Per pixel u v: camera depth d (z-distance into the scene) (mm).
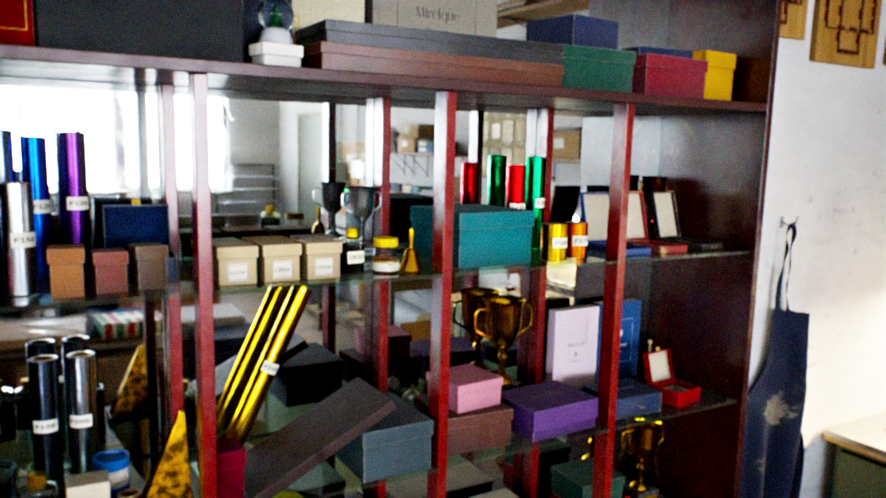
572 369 1928
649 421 2093
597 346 1993
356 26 1257
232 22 1150
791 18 2279
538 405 1618
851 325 2726
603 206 1833
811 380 2646
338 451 1480
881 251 2757
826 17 2353
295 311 1511
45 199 1258
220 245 1234
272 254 1254
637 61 1629
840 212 2591
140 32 1082
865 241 2694
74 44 1039
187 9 1112
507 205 1719
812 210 2507
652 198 1910
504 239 1506
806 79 2392
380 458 1388
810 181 2479
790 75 2349
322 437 1358
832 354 2690
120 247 1183
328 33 1238
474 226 1456
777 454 2498
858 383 2806
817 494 2771
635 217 1886
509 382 1819
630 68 1585
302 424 1429
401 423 1413
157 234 1340
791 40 2327
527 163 1758
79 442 1336
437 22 1563
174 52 1111
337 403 1450
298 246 1275
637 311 2044
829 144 2503
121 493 1195
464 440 1522
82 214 1287
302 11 1412
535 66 1441
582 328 1926
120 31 1068
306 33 1319
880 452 2517
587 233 1628
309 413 1457
